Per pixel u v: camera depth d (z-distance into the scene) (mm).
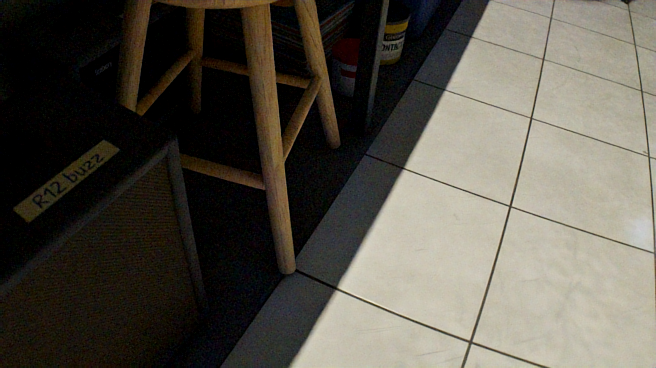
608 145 1084
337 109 1100
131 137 451
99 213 397
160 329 546
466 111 1148
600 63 1405
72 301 388
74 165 409
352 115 1016
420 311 708
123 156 429
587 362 636
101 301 427
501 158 1021
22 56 751
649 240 845
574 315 708
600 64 1400
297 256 775
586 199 933
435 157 1007
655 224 880
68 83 506
